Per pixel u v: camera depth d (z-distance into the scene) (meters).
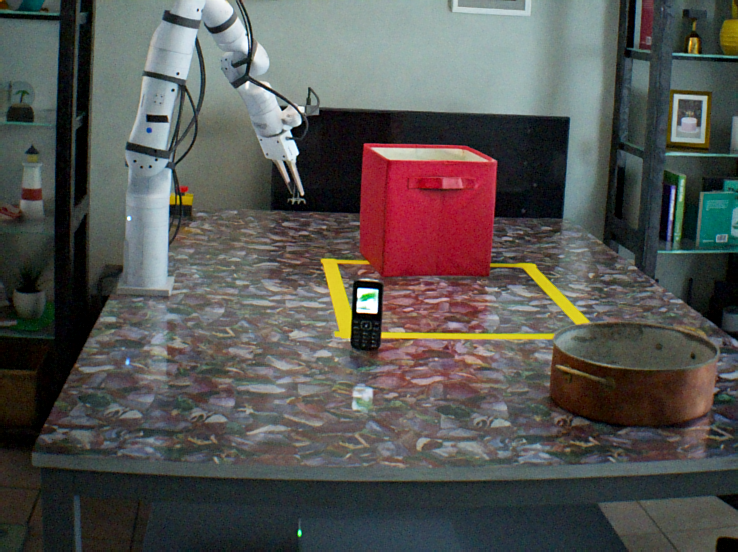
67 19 3.314
